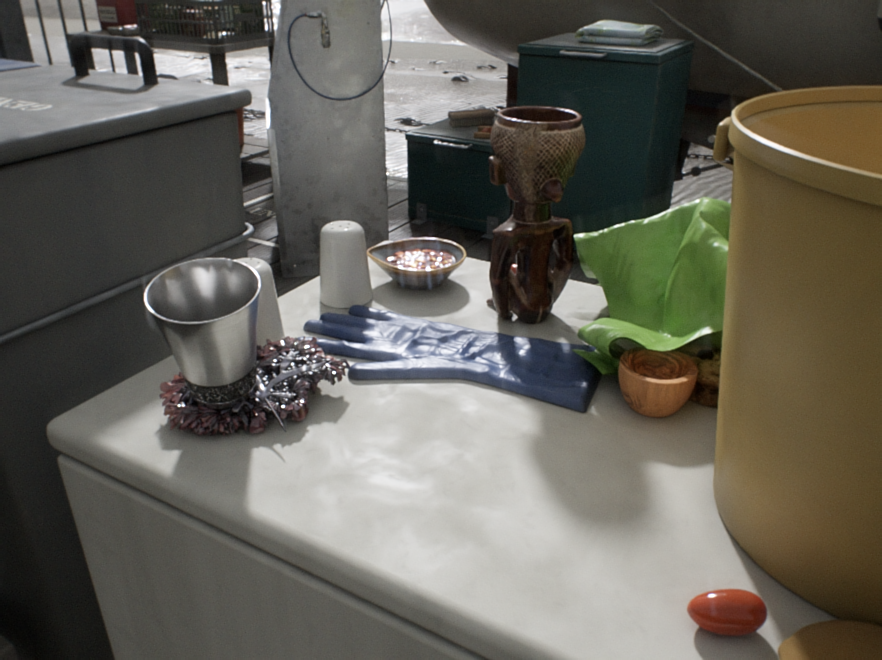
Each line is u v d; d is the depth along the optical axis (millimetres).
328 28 1898
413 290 814
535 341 691
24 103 748
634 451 557
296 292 809
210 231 833
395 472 535
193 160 786
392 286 823
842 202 326
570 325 739
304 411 589
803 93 483
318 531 482
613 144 2169
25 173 634
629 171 2177
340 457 551
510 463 545
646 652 400
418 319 733
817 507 397
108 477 578
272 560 501
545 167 652
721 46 2829
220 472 536
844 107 493
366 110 2008
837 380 359
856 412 358
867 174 310
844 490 380
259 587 519
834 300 346
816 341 362
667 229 681
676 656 398
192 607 583
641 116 2097
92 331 734
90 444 570
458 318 753
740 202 402
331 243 748
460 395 626
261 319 672
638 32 2102
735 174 411
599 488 520
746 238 397
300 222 2109
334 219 2126
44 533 748
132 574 615
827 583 413
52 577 771
